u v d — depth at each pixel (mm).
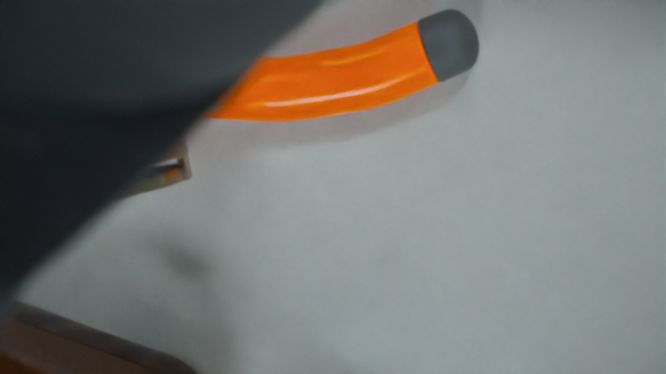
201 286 190
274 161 168
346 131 158
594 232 145
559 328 155
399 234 162
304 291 177
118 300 204
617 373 153
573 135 140
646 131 134
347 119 157
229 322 190
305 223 170
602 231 144
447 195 154
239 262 182
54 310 216
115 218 193
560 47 135
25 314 195
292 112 145
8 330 184
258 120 152
